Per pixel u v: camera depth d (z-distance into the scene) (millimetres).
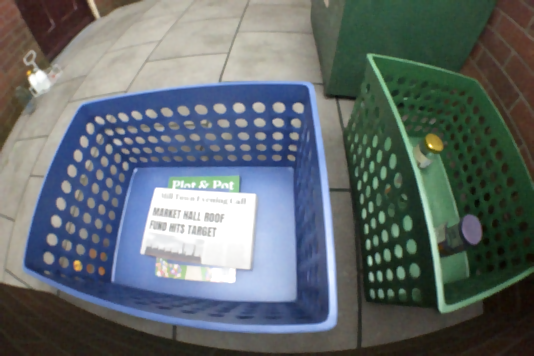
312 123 356
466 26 415
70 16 1176
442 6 390
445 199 595
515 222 334
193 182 605
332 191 615
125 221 560
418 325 430
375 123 452
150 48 1010
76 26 1303
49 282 208
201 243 516
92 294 225
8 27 513
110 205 513
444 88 649
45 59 963
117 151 544
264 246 541
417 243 292
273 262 522
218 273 493
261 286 494
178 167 641
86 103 384
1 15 407
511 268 311
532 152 322
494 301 384
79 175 396
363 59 609
